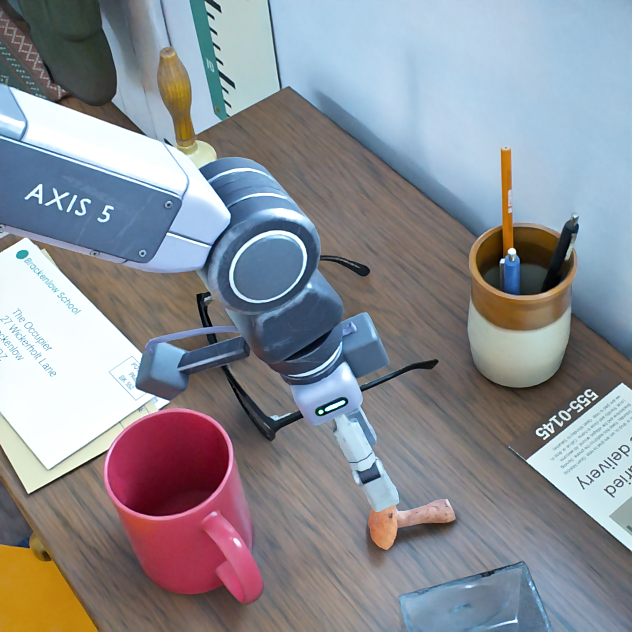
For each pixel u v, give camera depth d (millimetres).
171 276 914
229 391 831
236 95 1247
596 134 750
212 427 698
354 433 621
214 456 730
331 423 803
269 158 999
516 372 787
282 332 551
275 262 515
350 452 628
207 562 697
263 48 1121
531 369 784
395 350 841
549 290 730
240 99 1243
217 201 495
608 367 812
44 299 904
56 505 779
